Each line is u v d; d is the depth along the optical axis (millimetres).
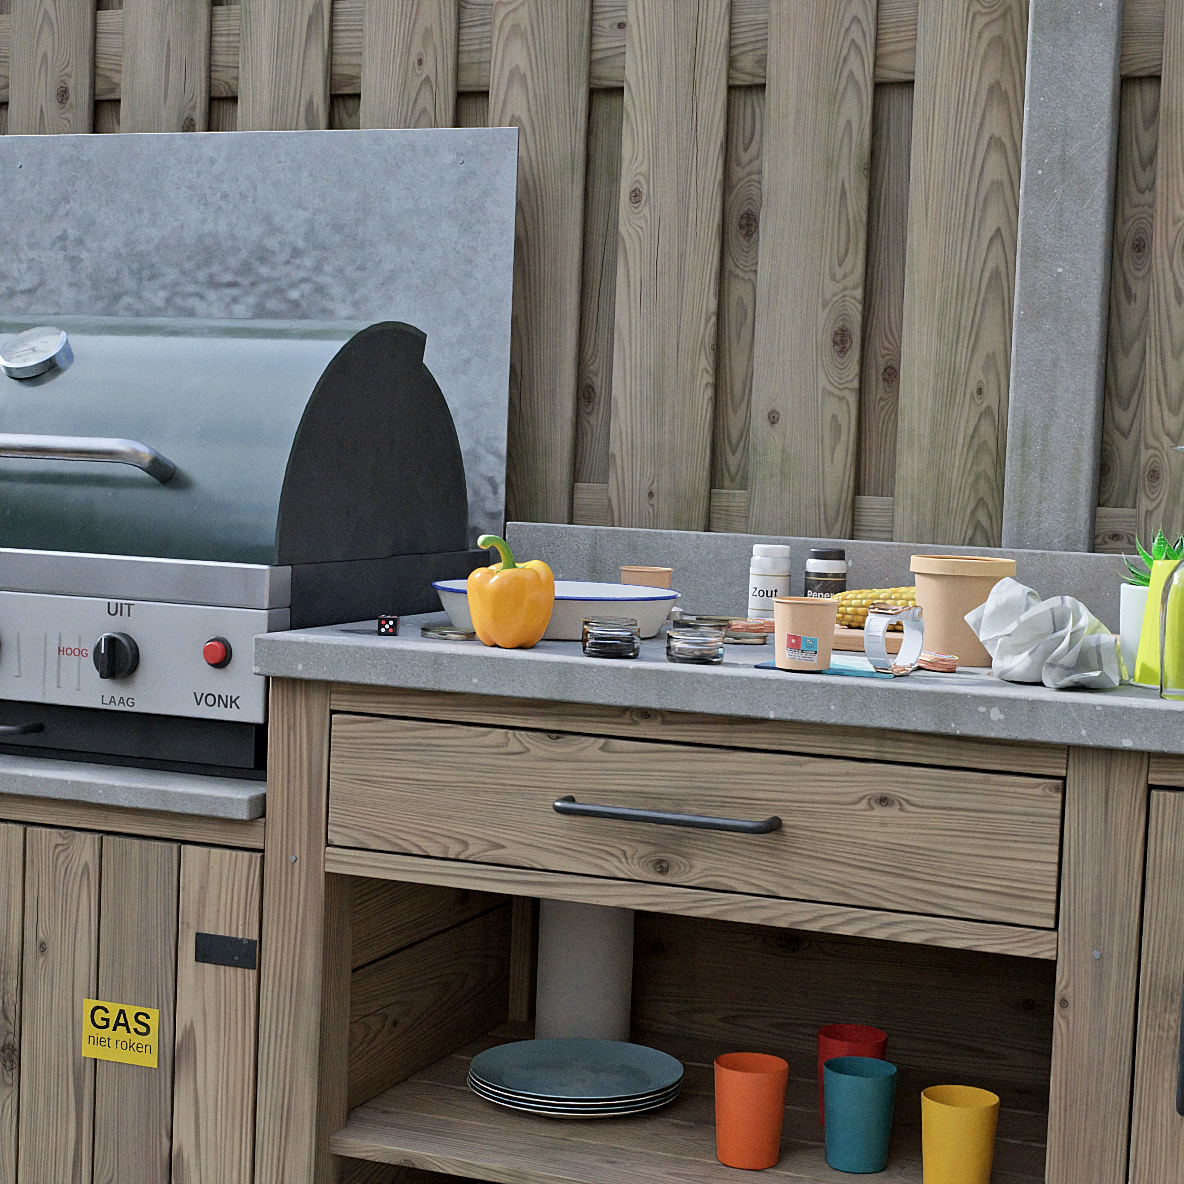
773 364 2640
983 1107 2047
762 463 2651
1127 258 2515
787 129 2621
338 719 2134
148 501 2246
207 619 2207
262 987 2180
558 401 2744
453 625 2282
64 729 2319
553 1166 2130
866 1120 2135
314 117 2851
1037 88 2486
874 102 2614
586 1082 2342
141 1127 2237
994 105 2530
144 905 2224
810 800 1964
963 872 1916
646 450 2704
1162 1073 1861
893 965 2530
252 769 2254
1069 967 1887
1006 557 2472
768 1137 2142
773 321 2638
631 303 2703
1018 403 2509
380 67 2813
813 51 2605
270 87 2872
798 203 2620
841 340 2608
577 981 2508
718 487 2706
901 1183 2122
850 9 2587
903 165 2604
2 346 2400
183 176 2843
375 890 2310
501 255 2685
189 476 2236
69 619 2267
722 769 1993
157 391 2303
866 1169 2143
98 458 2205
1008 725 1872
